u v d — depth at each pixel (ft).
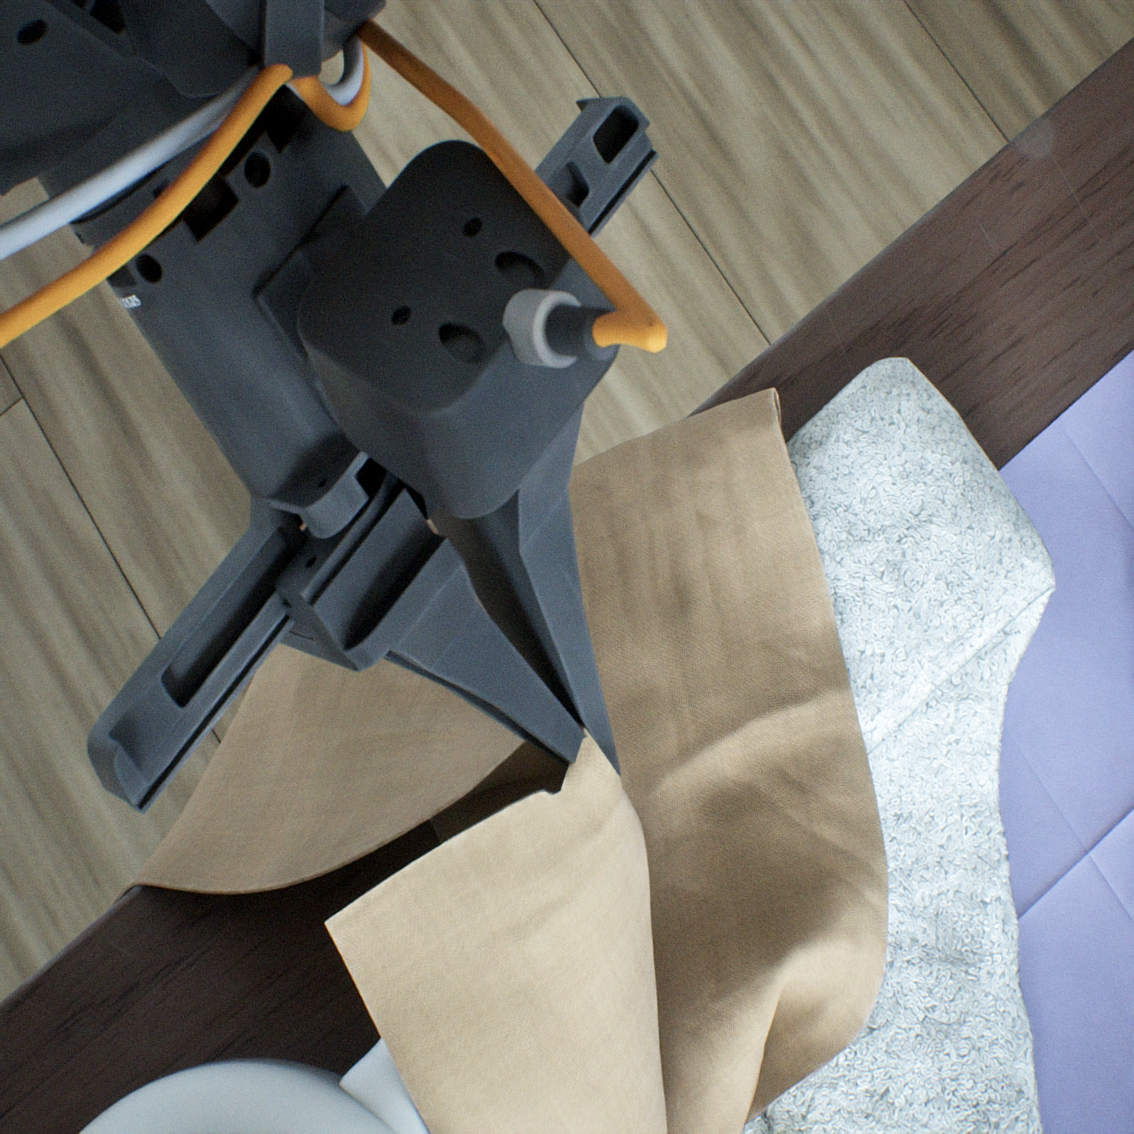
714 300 5.484
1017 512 2.508
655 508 2.543
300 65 1.755
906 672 2.459
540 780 2.386
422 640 1.911
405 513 1.897
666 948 2.425
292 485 1.891
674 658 2.477
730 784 2.431
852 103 5.622
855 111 5.616
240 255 1.816
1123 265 2.705
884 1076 2.399
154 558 5.326
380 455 1.715
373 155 5.597
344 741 2.418
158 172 1.789
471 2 5.709
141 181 1.795
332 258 1.718
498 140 1.690
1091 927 2.493
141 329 1.884
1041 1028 2.464
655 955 2.433
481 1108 2.121
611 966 2.126
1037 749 2.547
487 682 1.983
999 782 2.538
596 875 2.082
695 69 5.651
